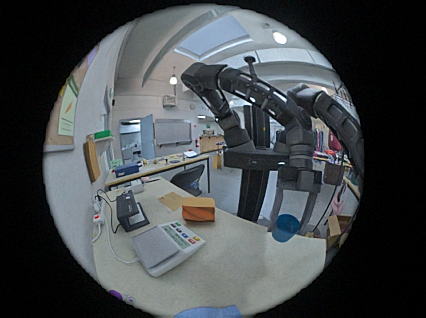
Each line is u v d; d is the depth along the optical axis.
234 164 0.480
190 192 1.156
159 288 0.083
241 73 0.168
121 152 3.042
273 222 0.158
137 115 3.242
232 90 0.213
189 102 4.986
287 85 2.527
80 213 0.166
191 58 2.226
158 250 0.178
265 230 0.267
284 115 0.157
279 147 0.428
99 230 0.190
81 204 0.208
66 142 0.128
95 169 0.508
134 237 0.201
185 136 5.305
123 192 0.523
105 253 0.115
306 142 0.128
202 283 0.118
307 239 0.140
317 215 0.683
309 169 0.125
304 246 0.123
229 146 0.507
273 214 0.163
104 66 0.320
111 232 0.222
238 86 0.186
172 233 0.259
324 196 0.934
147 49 1.232
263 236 0.244
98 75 0.300
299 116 0.132
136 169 0.975
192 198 0.381
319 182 0.107
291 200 1.274
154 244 0.195
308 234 0.422
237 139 0.467
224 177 2.632
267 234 0.246
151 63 1.861
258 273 0.118
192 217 0.337
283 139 0.413
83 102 0.237
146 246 0.181
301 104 0.152
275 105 0.155
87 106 0.330
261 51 1.274
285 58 0.934
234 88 0.201
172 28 0.649
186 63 2.511
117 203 0.307
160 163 1.365
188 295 0.077
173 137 4.791
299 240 0.159
